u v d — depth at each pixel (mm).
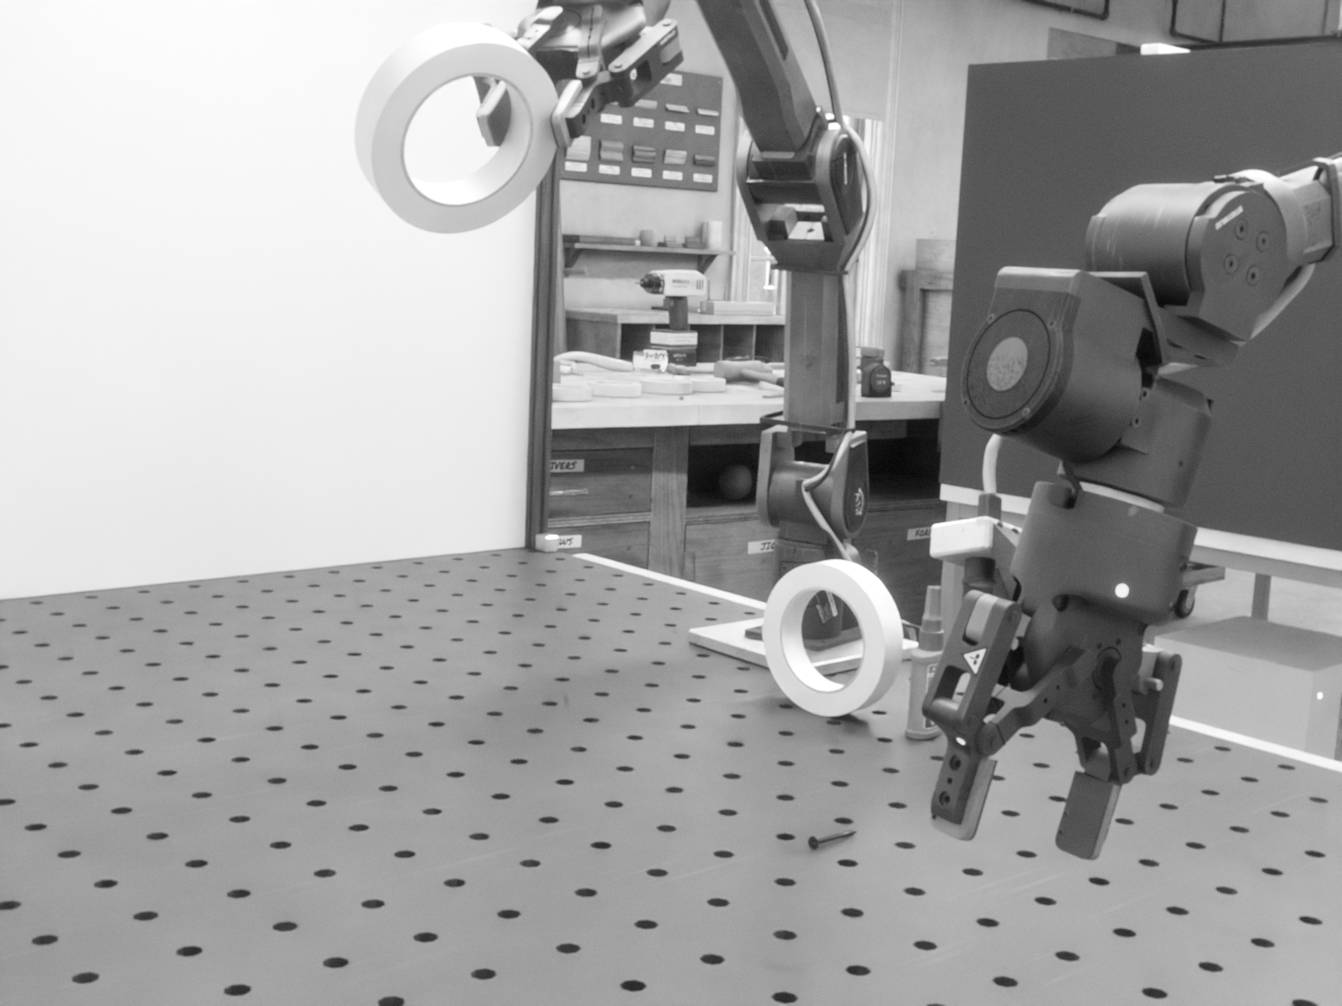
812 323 1376
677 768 1106
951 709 698
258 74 1586
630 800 1037
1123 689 744
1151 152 2803
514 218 1806
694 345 4370
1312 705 2986
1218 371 2742
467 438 1807
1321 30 10989
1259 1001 793
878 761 1143
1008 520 3090
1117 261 744
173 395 1576
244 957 787
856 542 3743
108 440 1540
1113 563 711
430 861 920
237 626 1440
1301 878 959
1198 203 712
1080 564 714
